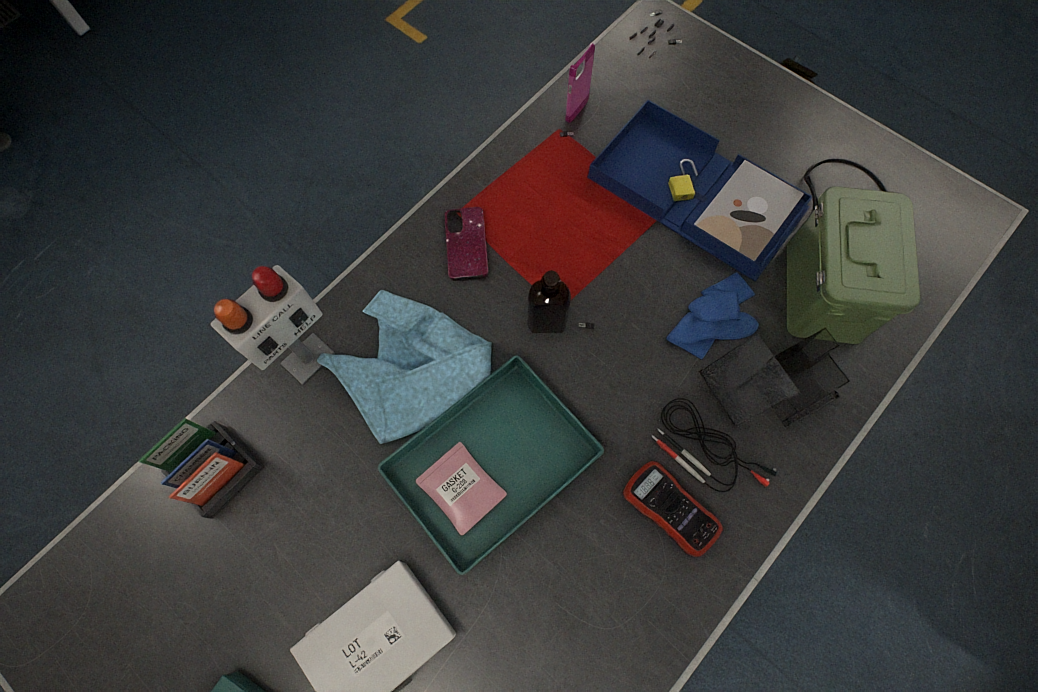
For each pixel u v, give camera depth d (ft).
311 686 3.040
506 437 3.416
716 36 4.349
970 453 6.069
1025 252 6.783
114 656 3.114
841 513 5.917
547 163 4.030
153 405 6.501
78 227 7.274
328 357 3.521
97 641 3.140
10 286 7.036
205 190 7.395
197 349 6.701
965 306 6.591
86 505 6.168
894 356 3.517
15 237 7.254
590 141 4.082
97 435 6.410
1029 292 6.622
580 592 3.147
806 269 3.428
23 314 6.910
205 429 3.278
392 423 3.446
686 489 3.304
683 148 4.015
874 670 5.459
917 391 6.296
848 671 5.462
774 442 3.374
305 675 3.057
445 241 3.861
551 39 8.018
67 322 6.860
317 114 7.726
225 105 7.819
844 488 5.994
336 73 7.939
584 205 3.914
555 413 3.453
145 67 8.072
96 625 3.166
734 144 4.038
